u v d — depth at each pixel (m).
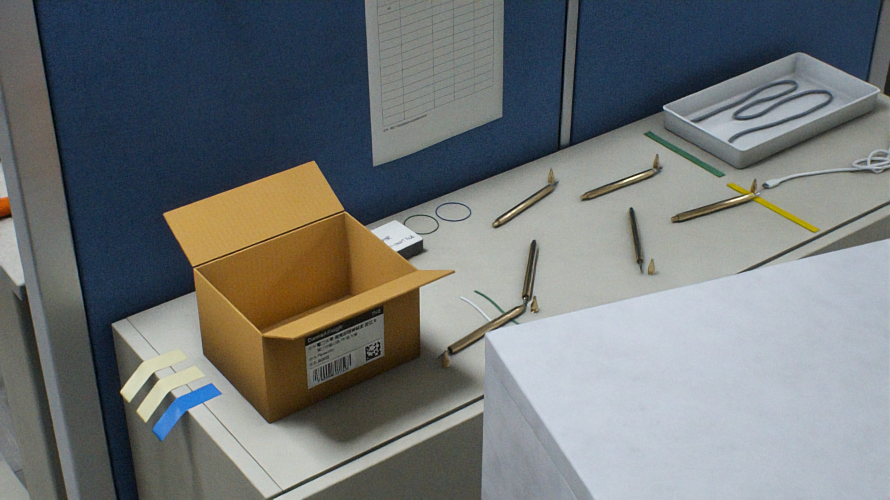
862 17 2.322
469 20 1.804
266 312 1.658
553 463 1.188
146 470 1.764
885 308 1.321
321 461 1.485
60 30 1.471
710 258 1.795
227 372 1.585
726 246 1.818
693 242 1.825
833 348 1.271
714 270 1.774
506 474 1.313
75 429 1.728
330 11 1.668
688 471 1.139
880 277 1.362
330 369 1.549
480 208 1.890
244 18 1.601
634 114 2.089
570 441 1.168
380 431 1.524
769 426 1.184
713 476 1.134
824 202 1.906
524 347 1.270
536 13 1.872
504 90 1.903
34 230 1.562
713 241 1.827
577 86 1.986
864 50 2.370
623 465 1.144
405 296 1.567
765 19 2.171
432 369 1.611
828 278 1.360
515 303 1.715
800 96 2.149
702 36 2.099
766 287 1.348
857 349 1.270
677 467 1.143
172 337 1.658
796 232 1.845
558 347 1.271
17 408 2.017
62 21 1.467
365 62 1.736
